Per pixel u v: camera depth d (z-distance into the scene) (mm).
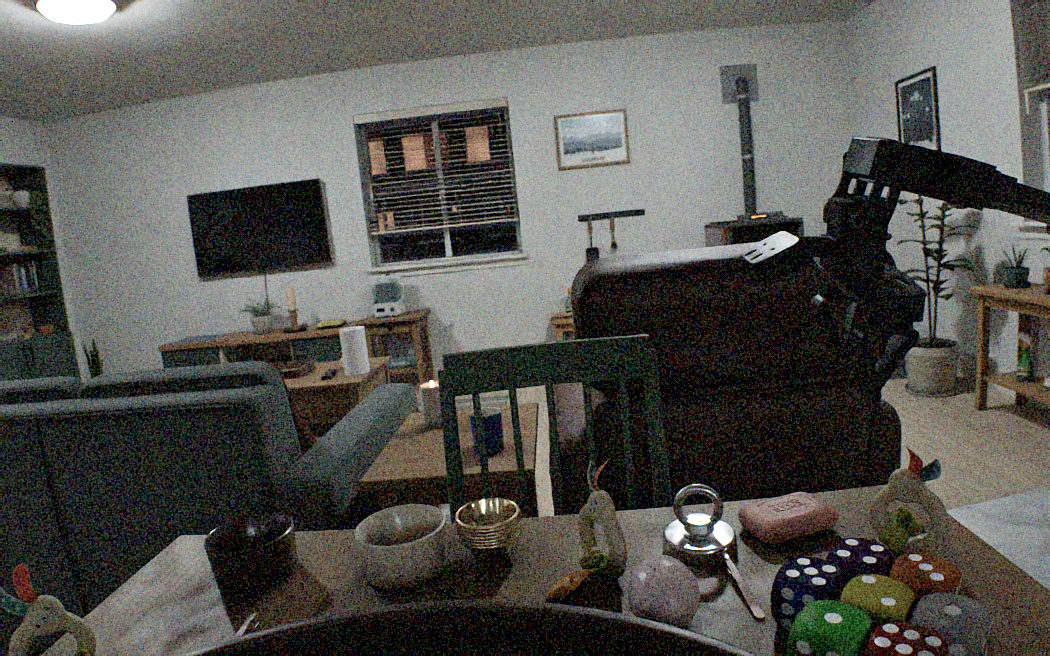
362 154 4734
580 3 3636
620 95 4468
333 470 1366
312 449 1492
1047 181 2723
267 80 4516
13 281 4028
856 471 1369
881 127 4042
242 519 676
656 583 475
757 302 1218
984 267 3128
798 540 607
